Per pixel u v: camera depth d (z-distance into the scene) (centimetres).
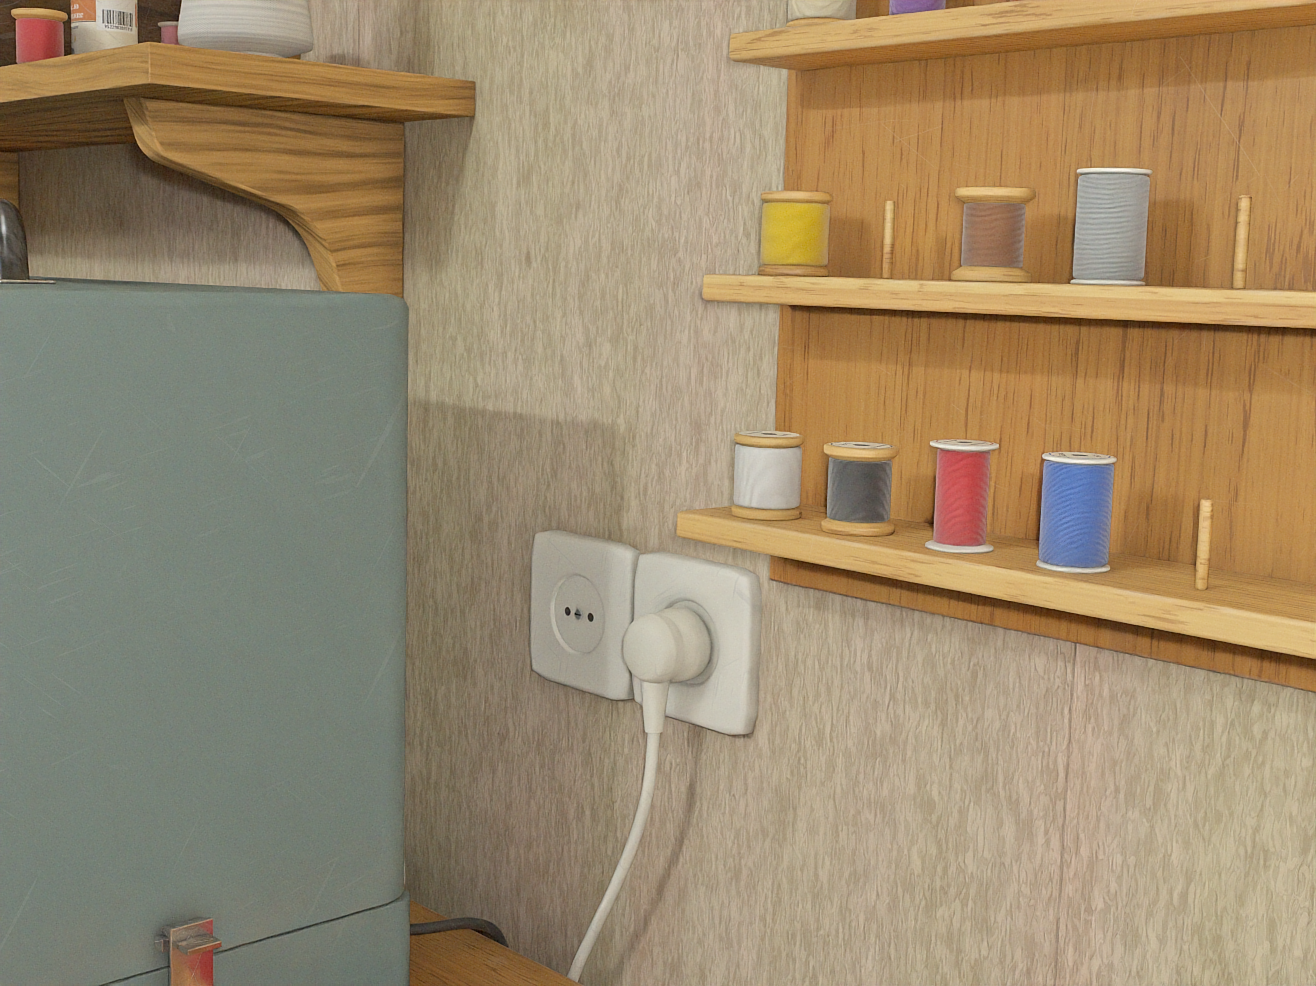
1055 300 61.1
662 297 85.6
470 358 97.6
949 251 71.4
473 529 98.5
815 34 70.1
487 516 97.5
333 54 105.9
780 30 71.5
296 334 73.0
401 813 80.2
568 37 89.5
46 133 118.4
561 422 92.1
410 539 103.3
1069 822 69.9
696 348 84.1
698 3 82.3
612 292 88.3
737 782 84.0
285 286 111.9
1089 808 69.2
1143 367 65.1
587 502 90.9
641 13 85.3
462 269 97.6
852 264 75.4
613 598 88.5
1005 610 70.6
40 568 66.2
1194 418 63.7
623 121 86.8
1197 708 65.3
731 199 81.6
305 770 75.8
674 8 83.6
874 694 77.1
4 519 65.0
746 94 80.4
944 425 72.2
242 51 89.6
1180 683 65.8
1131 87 64.7
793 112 77.3
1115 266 60.9
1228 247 62.3
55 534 66.5
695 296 83.9
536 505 94.1
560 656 92.1
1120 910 68.4
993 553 65.4
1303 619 54.1
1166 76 63.6
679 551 85.9
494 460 96.6
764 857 83.0
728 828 84.7
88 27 100.5
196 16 88.4
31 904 67.5
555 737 94.3
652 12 84.7
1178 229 63.7
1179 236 63.7
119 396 67.7
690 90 83.1
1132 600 58.3
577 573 90.6
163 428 69.2
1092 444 67.0
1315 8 55.7
